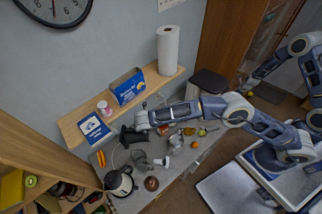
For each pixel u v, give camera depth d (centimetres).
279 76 215.6
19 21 42.1
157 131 112.7
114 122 104.9
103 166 100.4
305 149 45.6
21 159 46.0
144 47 78.9
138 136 98.4
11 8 39.1
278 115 198.3
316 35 52.1
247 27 76.1
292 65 194.1
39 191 61.6
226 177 149.5
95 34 58.8
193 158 96.6
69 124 69.8
